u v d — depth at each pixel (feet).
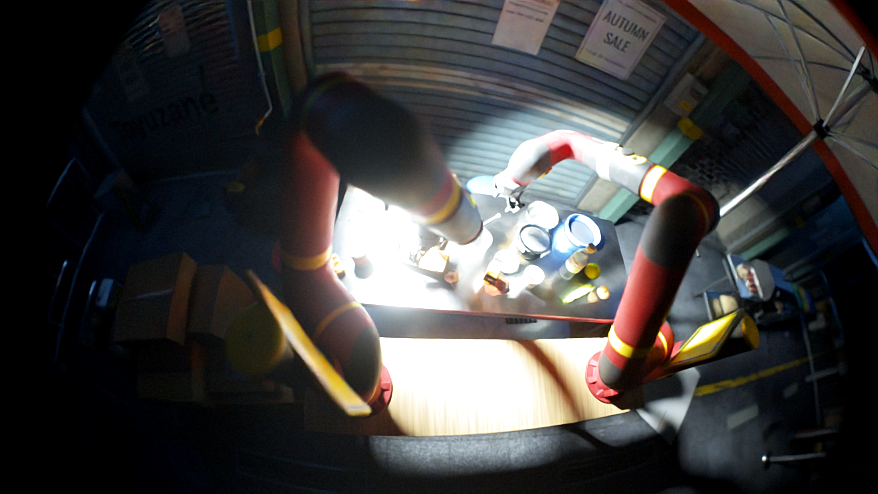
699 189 1.432
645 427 6.636
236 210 5.005
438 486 4.886
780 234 8.753
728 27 2.175
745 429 7.732
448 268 3.263
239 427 3.976
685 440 6.814
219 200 5.539
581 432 6.146
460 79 4.909
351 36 3.483
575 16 3.438
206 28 1.680
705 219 1.247
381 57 4.144
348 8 2.890
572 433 6.082
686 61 3.781
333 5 2.700
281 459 4.086
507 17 3.548
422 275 3.139
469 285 3.254
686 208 1.205
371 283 2.932
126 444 2.089
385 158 0.706
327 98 0.693
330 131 0.686
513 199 2.772
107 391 2.181
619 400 3.204
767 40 1.670
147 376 2.394
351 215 3.170
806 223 7.338
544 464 5.629
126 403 2.528
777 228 8.849
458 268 3.299
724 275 10.740
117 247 3.431
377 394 2.394
